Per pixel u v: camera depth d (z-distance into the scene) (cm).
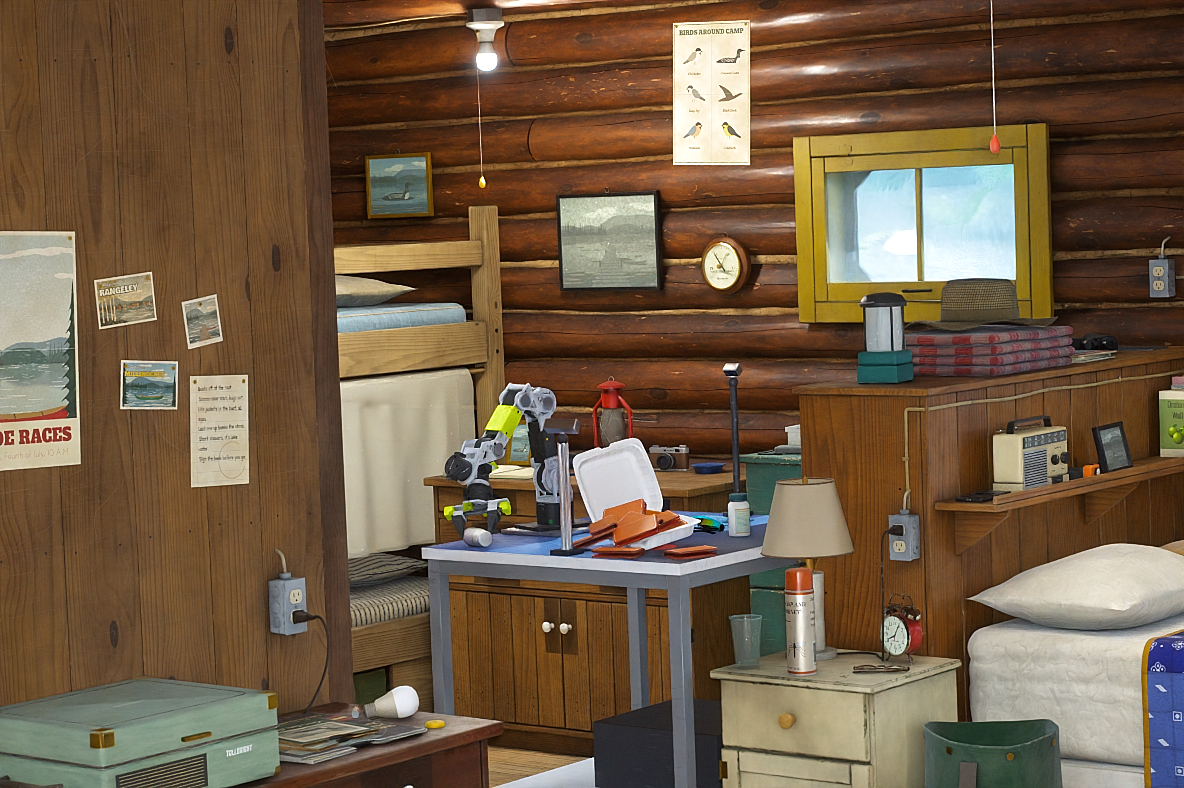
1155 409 721.0
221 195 514.9
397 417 951.3
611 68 881.8
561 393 903.3
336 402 540.1
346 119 956.4
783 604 793.7
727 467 857.4
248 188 520.4
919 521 634.6
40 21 480.2
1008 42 786.8
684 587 628.9
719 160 853.0
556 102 895.6
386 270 866.5
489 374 905.3
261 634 524.7
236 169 517.9
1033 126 780.0
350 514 954.6
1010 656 628.9
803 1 831.5
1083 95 773.4
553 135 896.5
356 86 954.6
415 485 949.0
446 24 927.2
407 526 937.8
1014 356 666.3
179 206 506.6
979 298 675.9
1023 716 628.4
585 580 644.7
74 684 488.3
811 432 651.8
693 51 856.0
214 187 513.5
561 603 833.7
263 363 524.2
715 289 854.9
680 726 630.7
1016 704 629.4
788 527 629.3
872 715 601.6
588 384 894.8
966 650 646.5
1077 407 687.6
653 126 870.1
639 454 674.1
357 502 968.2
